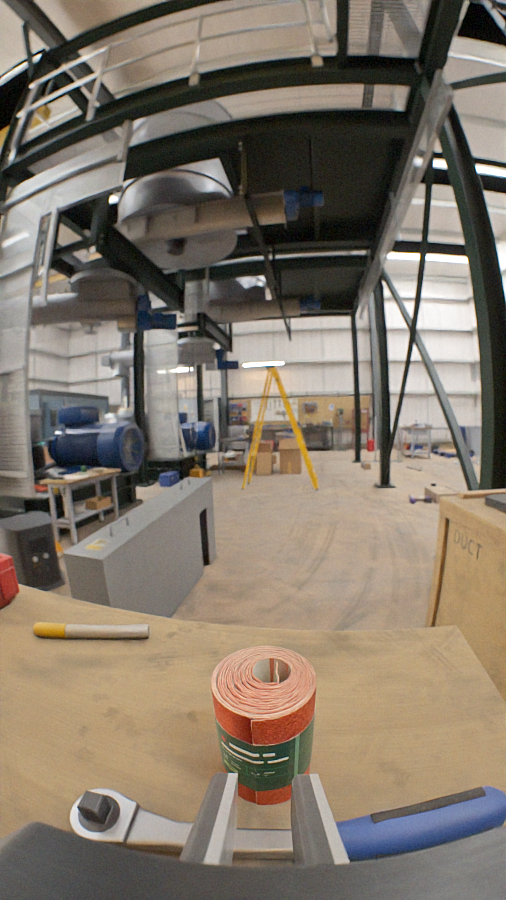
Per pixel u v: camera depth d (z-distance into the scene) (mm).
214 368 6532
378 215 3815
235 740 133
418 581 1876
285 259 5319
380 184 3144
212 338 6567
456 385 11381
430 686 224
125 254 3131
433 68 1298
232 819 60
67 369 13936
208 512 2320
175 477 5641
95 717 196
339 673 260
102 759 158
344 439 12285
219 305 6280
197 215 3019
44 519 1903
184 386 13109
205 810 56
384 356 4759
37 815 101
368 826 98
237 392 12782
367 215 3855
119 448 3447
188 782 149
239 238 4548
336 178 3115
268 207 2897
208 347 6375
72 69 2652
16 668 232
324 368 12168
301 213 3906
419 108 1733
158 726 197
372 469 6822
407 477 5659
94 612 358
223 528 3187
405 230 8430
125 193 3153
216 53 3215
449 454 8242
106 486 3766
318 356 12163
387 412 4829
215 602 1779
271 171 3027
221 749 147
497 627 573
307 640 316
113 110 1845
